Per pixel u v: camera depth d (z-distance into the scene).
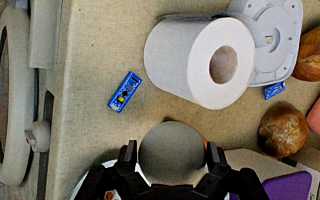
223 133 0.514
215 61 0.384
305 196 0.465
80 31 0.339
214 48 0.326
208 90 0.337
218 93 0.347
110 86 0.377
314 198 0.560
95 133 0.383
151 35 0.381
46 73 0.528
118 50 0.370
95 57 0.357
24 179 0.736
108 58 0.366
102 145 0.393
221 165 0.238
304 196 0.463
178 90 0.351
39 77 0.576
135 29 0.375
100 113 0.379
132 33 0.374
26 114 0.576
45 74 0.535
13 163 0.614
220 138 0.513
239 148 0.548
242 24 0.339
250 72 0.367
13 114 0.574
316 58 0.507
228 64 0.365
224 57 0.369
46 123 0.483
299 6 0.477
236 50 0.345
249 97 0.526
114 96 0.380
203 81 0.330
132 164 0.255
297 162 0.586
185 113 0.456
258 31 0.362
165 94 0.426
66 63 0.343
